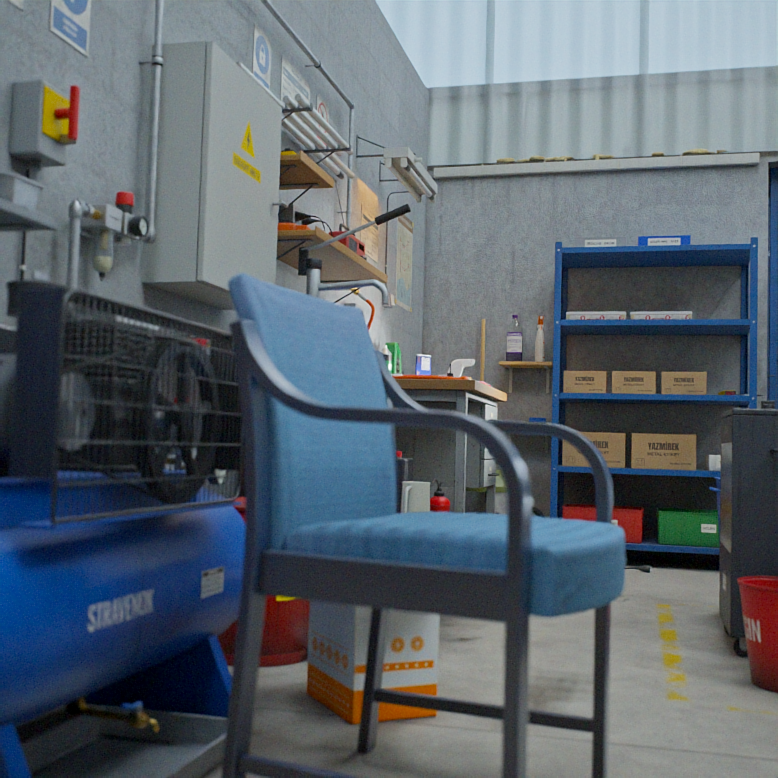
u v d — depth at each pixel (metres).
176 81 2.494
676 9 5.500
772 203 5.420
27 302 1.365
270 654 2.527
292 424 1.510
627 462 5.371
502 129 5.738
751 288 4.838
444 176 5.693
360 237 4.414
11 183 1.783
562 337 5.495
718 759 1.869
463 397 3.871
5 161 1.946
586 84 5.601
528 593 1.266
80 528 1.536
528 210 5.596
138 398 1.555
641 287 5.413
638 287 5.417
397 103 5.045
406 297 5.293
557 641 2.971
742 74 5.392
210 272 2.482
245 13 3.107
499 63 5.748
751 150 5.365
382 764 1.782
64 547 1.459
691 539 4.875
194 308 2.781
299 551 1.448
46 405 1.347
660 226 5.408
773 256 5.400
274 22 3.351
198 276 2.444
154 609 1.664
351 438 1.681
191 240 2.455
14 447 1.355
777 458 2.799
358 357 1.780
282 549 1.467
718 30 5.445
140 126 2.468
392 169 4.234
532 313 5.552
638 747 1.930
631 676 2.537
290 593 1.418
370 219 4.565
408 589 1.332
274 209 2.909
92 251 2.260
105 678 1.605
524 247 5.588
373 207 4.622
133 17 2.426
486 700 2.254
